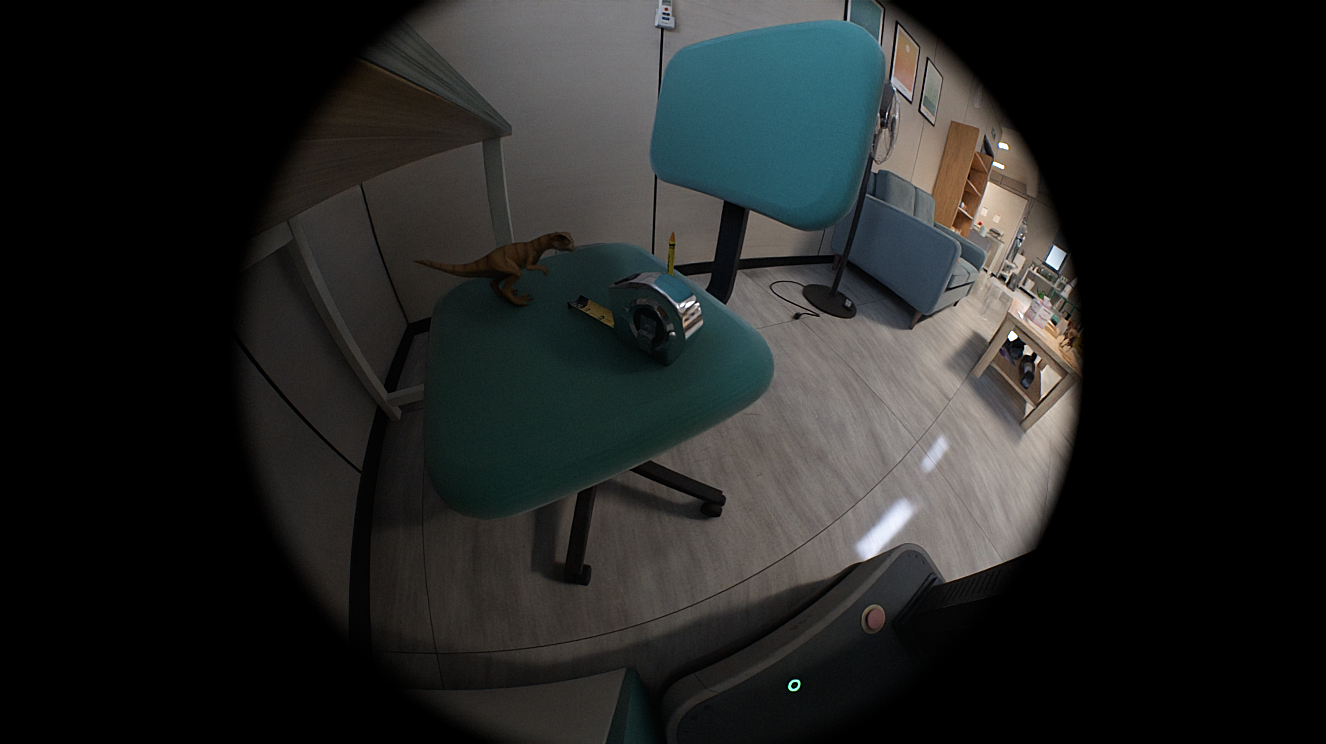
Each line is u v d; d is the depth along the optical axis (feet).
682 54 1.057
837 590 1.046
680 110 1.246
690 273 4.815
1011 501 1.479
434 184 2.442
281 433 0.833
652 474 1.930
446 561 1.475
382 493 1.731
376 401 2.109
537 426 0.826
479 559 1.562
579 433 0.820
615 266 1.623
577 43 1.955
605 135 2.944
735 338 1.172
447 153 2.281
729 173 1.145
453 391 0.896
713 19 2.043
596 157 3.109
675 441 0.931
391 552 1.367
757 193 1.060
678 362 1.057
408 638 0.903
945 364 3.435
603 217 3.708
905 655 0.530
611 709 0.494
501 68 1.863
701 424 0.961
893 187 3.887
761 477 2.250
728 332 1.200
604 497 2.101
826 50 0.526
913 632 0.574
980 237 6.214
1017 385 2.395
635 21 1.912
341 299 1.762
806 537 1.808
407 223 2.550
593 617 1.380
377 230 2.364
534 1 1.381
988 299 6.874
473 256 3.287
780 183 0.952
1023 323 2.148
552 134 2.698
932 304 3.491
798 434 2.570
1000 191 8.948
